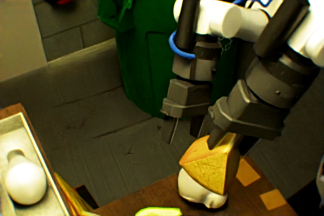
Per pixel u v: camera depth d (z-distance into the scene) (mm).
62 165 2381
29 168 676
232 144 792
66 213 654
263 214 1128
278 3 702
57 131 2532
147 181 2296
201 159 796
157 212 1105
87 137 2495
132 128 2522
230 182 846
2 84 2794
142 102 2530
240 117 745
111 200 2234
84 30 2798
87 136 2500
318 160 2326
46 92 2731
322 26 629
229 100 766
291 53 676
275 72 687
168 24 2059
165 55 2212
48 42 2733
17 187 662
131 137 2482
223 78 2441
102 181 2308
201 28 936
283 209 1133
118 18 2226
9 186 668
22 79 2814
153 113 2517
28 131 757
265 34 662
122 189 2272
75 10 2683
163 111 983
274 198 1155
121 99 2666
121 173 2334
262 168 2313
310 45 638
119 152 2421
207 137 875
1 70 2760
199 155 815
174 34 975
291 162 2328
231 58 2409
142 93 2474
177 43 931
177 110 972
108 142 2467
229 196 1167
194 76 953
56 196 703
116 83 2752
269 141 2422
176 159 2376
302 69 676
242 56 2857
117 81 2763
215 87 2437
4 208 699
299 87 694
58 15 2651
